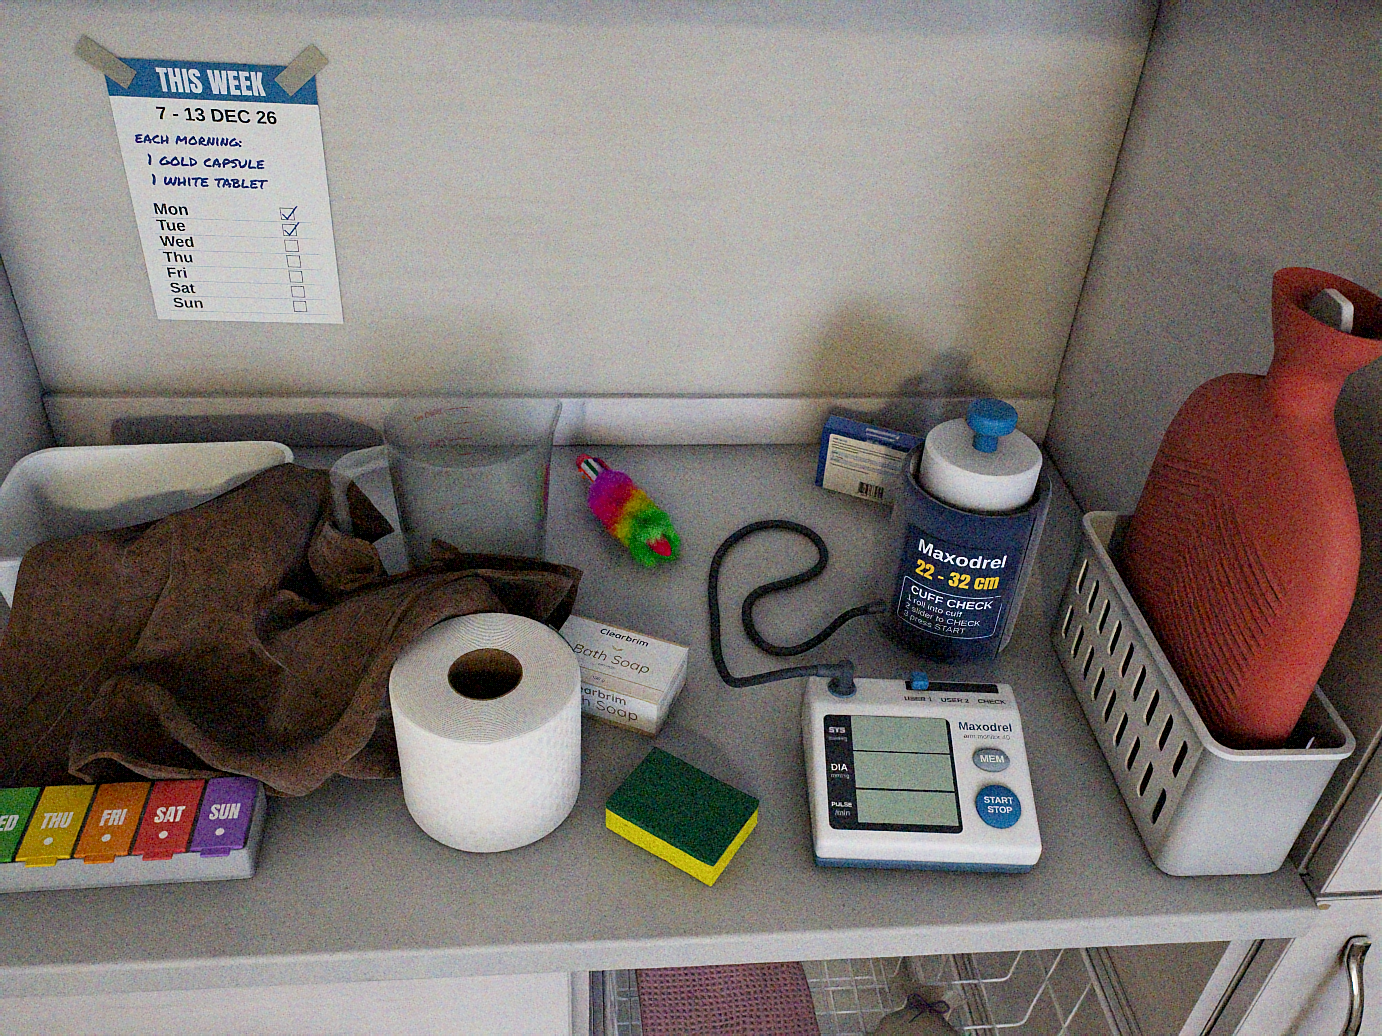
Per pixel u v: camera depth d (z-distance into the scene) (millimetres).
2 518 831
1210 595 682
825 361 1063
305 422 1043
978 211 988
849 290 1022
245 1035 713
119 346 995
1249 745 677
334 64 874
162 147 898
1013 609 857
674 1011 1054
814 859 712
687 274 1000
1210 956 807
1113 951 953
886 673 859
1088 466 1032
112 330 986
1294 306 607
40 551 781
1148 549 756
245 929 664
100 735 728
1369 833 686
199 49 860
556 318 1014
